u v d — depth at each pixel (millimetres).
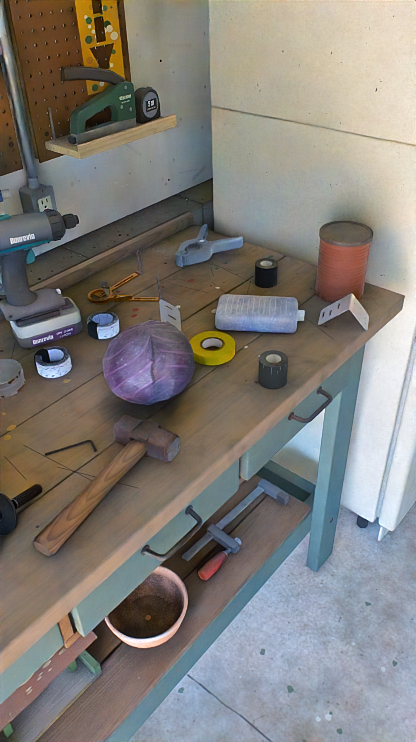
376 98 1192
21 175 1302
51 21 1196
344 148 1288
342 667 1566
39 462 931
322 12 1180
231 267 1419
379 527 1914
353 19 1148
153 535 861
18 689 1109
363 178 1293
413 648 1601
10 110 1201
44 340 1177
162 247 1513
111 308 1291
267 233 1540
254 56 1323
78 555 794
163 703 1506
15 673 816
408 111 1163
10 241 1050
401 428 1562
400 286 1361
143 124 1328
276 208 1483
